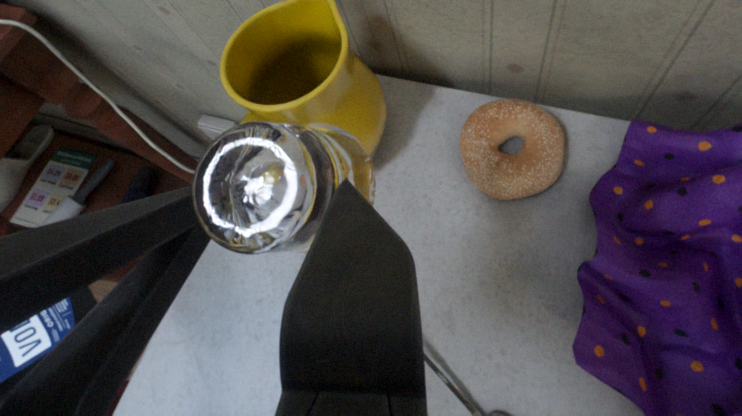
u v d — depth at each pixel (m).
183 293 0.369
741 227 0.303
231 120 0.815
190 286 0.371
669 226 0.307
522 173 0.344
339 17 0.306
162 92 0.801
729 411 0.271
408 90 0.432
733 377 0.277
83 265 0.090
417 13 0.372
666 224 0.308
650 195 0.321
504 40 0.366
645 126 0.332
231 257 0.377
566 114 0.391
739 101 0.340
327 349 0.059
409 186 0.382
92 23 0.621
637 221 0.320
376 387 0.058
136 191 1.097
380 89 0.361
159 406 0.330
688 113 0.373
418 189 0.380
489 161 0.354
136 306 0.107
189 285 0.371
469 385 0.303
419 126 0.410
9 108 0.642
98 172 1.156
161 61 0.664
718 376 0.280
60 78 0.680
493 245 0.346
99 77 0.848
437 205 0.370
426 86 0.430
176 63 0.652
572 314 0.314
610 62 0.348
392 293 0.065
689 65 0.324
